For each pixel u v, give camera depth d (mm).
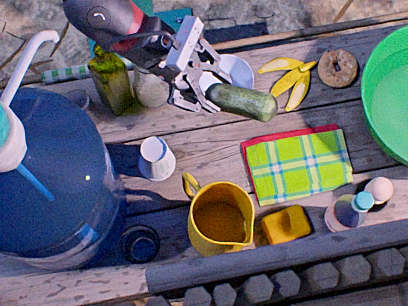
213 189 1151
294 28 2280
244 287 485
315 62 1369
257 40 1478
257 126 1342
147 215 1281
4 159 782
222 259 514
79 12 948
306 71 1363
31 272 1243
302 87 1353
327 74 1347
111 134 1330
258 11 2297
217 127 1340
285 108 1350
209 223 1273
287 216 1251
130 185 1299
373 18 1500
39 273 1243
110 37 977
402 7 2316
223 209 1282
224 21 2283
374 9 2310
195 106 1107
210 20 2283
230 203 1269
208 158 1319
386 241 521
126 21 973
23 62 810
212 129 1338
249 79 1328
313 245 519
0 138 751
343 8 2307
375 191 1219
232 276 513
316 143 1318
